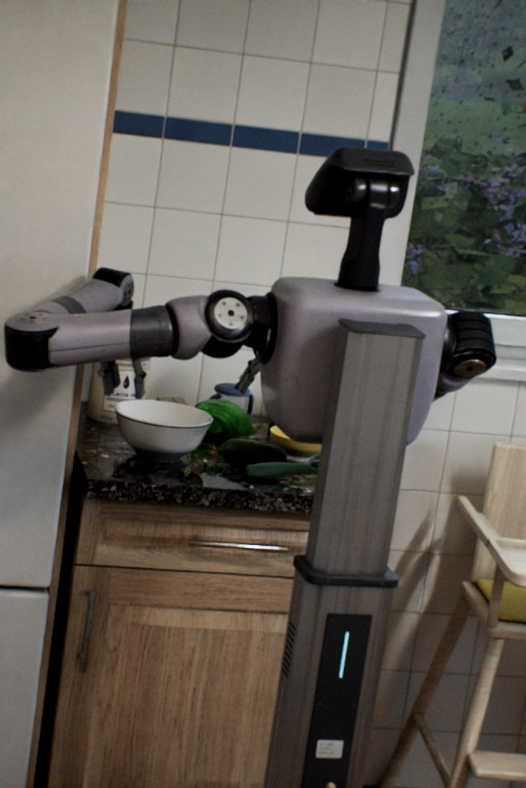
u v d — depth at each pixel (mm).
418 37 4374
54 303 3375
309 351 3327
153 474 3852
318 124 4313
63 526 3817
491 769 4139
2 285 3593
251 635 3946
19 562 3734
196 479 3859
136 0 4167
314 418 3361
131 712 3935
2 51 3488
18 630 3768
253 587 3919
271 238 4357
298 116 4299
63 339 3272
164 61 4211
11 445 3672
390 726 4722
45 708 4058
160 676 3928
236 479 3899
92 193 3584
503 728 4785
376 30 4286
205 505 3823
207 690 3957
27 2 3475
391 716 4716
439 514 4608
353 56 4291
